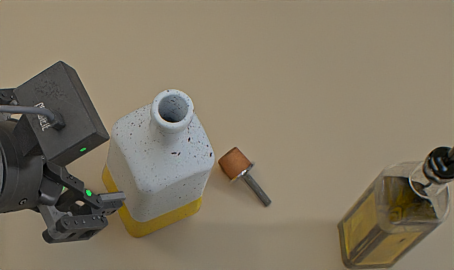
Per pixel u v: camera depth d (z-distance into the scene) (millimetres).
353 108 1308
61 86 922
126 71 1320
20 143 949
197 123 1128
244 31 1333
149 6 1341
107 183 1264
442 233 1270
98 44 1329
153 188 1123
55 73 924
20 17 1338
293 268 1259
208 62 1323
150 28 1334
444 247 1265
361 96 1312
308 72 1320
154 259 1262
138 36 1331
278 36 1331
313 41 1330
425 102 1310
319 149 1295
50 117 895
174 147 1100
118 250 1265
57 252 1264
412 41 1329
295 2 1342
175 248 1265
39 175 965
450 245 1266
